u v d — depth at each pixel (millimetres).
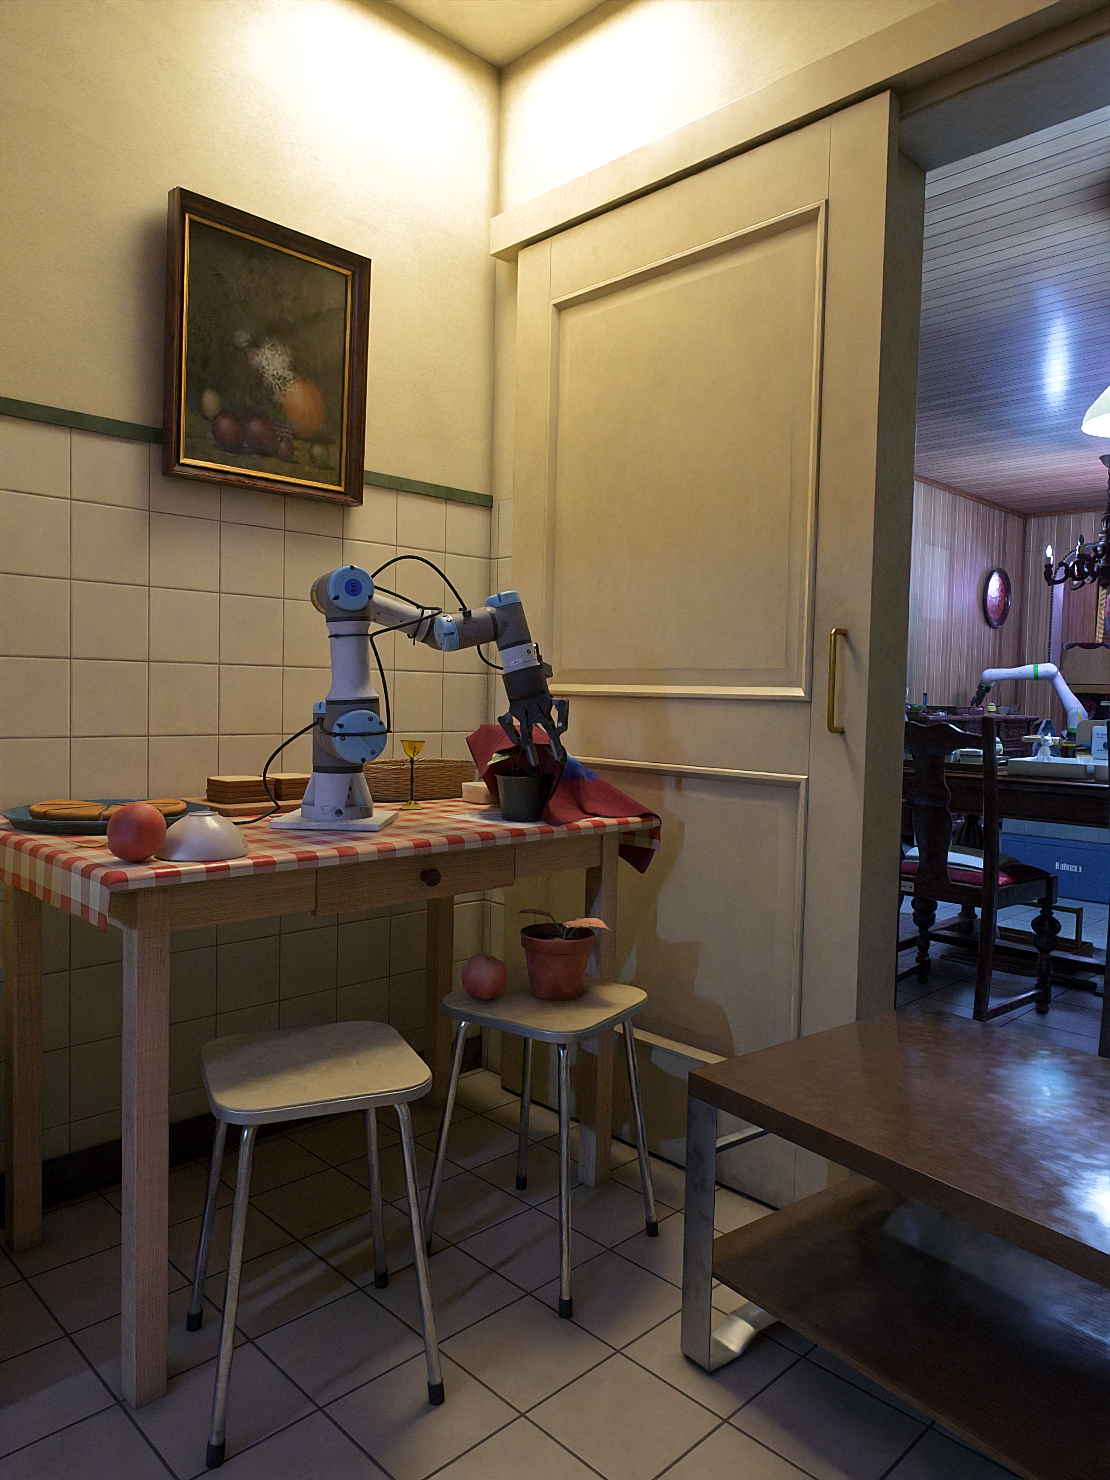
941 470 7466
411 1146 1426
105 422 1937
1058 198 3401
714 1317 1635
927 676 7963
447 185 2485
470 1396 1439
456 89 2490
